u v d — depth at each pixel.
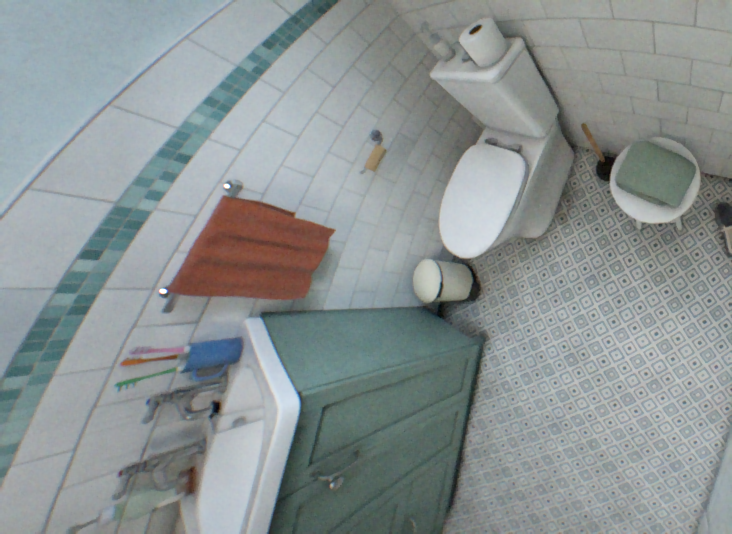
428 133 0.828
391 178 0.667
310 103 0.332
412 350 0.498
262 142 0.224
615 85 0.768
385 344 0.438
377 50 0.509
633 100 0.823
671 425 0.729
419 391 0.444
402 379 0.392
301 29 0.262
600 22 0.544
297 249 0.292
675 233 1.115
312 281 0.343
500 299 0.966
